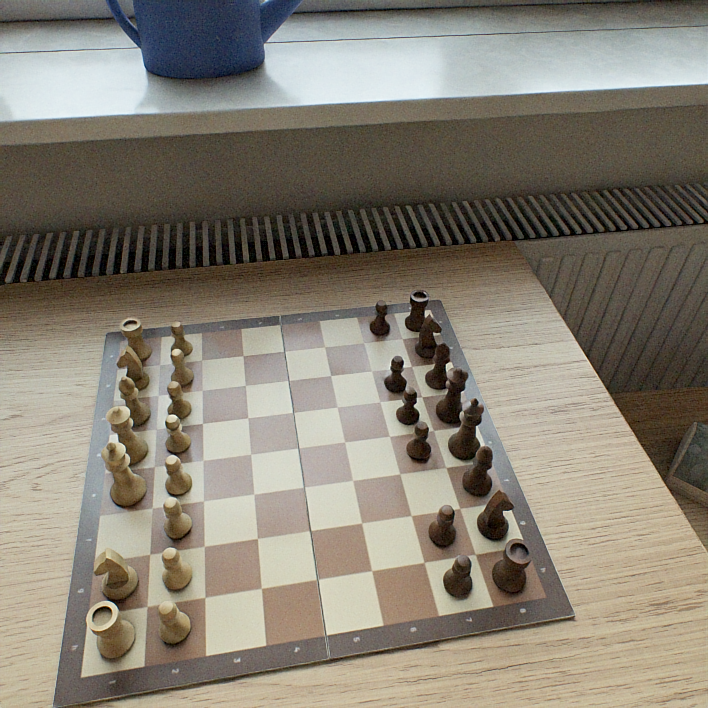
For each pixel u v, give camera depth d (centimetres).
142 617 41.0
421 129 85.3
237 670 38.8
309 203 90.2
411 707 37.8
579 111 67.6
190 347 58.2
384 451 50.8
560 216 94.1
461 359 58.5
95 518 46.0
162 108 60.8
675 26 81.5
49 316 61.8
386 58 71.3
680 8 86.9
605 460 51.0
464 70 69.3
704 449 75.3
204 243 81.3
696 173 98.6
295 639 40.2
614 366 107.7
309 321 61.7
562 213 88.6
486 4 85.1
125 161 81.2
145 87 64.2
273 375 56.5
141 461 49.6
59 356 57.9
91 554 44.0
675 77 69.2
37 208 83.5
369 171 88.3
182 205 86.9
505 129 87.5
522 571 42.2
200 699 37.8
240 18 63.7
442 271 68.3
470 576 43.1
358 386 55.8
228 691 38.2
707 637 41.1
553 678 39.1
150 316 62.1
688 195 92.6
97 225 86.7
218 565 43.6
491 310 63.9
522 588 42.9
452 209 95.2
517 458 50.9
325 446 51.1
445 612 41.7
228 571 43.3
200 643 39.9
